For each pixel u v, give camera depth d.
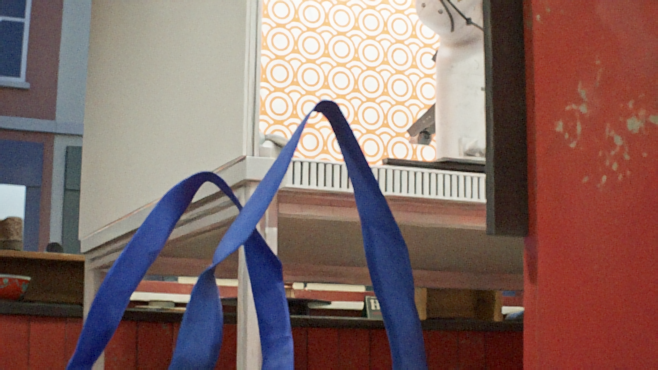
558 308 0.855
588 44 0.846
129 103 2.428
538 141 0.898
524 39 0.927
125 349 2.955
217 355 0.774
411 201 1.821
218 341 0.775
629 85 0.798
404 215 1.812
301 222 2.186
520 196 0.901
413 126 2.308
